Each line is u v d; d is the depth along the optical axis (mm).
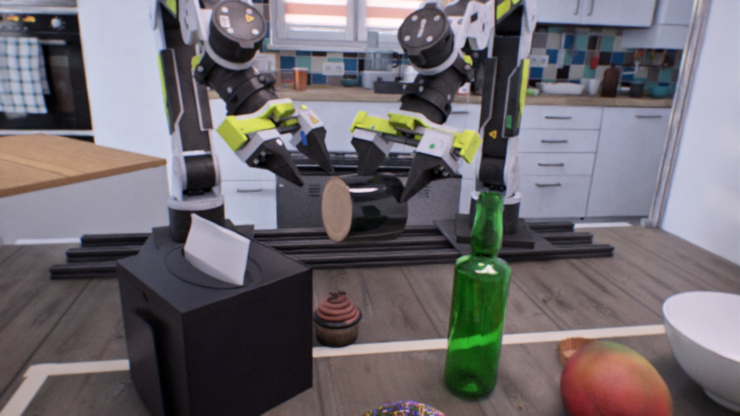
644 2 3231
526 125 3098
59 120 2685
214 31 562
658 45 3303
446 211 2272
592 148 3214
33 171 1445
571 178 3256
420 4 646
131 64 2657
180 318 440
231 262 504
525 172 3194
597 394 481
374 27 3366
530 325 725
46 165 1517
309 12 3280
